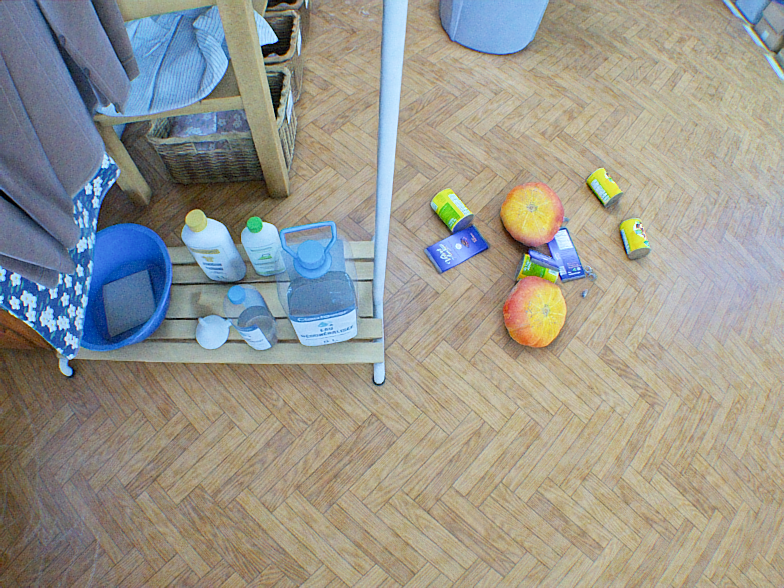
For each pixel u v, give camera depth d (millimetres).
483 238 1298
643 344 1205
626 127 1520
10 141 416
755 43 1953
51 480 1000
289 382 1141
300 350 1095
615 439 1104
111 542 956
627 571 968
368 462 1075
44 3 398
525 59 1627
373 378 1138
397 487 1055
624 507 1035
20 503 963
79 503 986
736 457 1077
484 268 1274
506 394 1146
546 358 1183
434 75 1559
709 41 1863
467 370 1167
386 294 1236
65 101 484
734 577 937
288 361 1084
